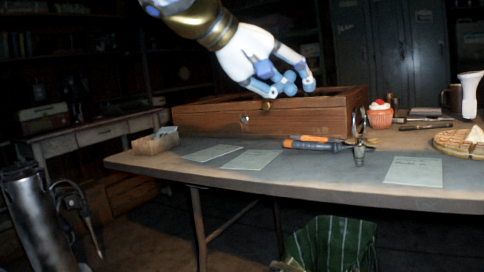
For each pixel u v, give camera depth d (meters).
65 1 2.015
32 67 1.763
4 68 1.578
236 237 1.595
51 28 1.859
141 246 1.564
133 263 1.393
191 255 1.448
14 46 1.482
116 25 2.378
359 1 2.004
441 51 1.754
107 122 1.726
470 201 0.283
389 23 1.934
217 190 2.345
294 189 0.413
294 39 2.673
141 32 2.148
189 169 0.556
